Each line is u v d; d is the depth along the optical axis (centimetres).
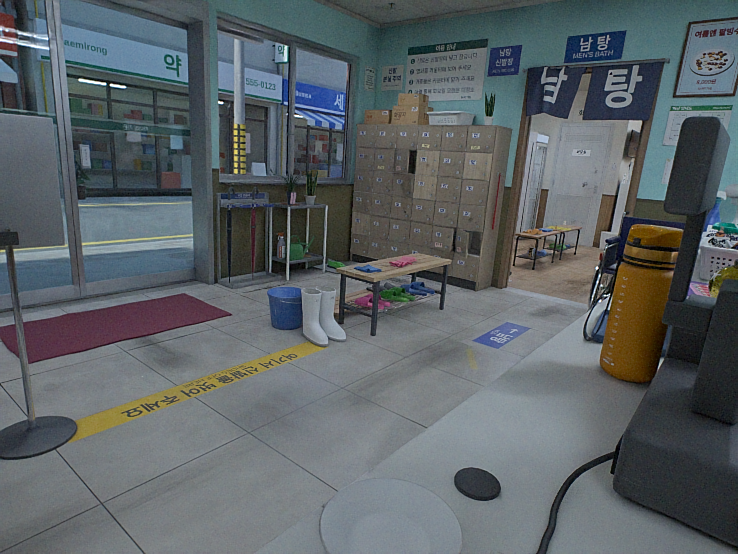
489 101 440.5
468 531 38.5
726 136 44.0
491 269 480.9
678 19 355.9
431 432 52.5
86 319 318.7
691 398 45.2
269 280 444.8
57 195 178.0
